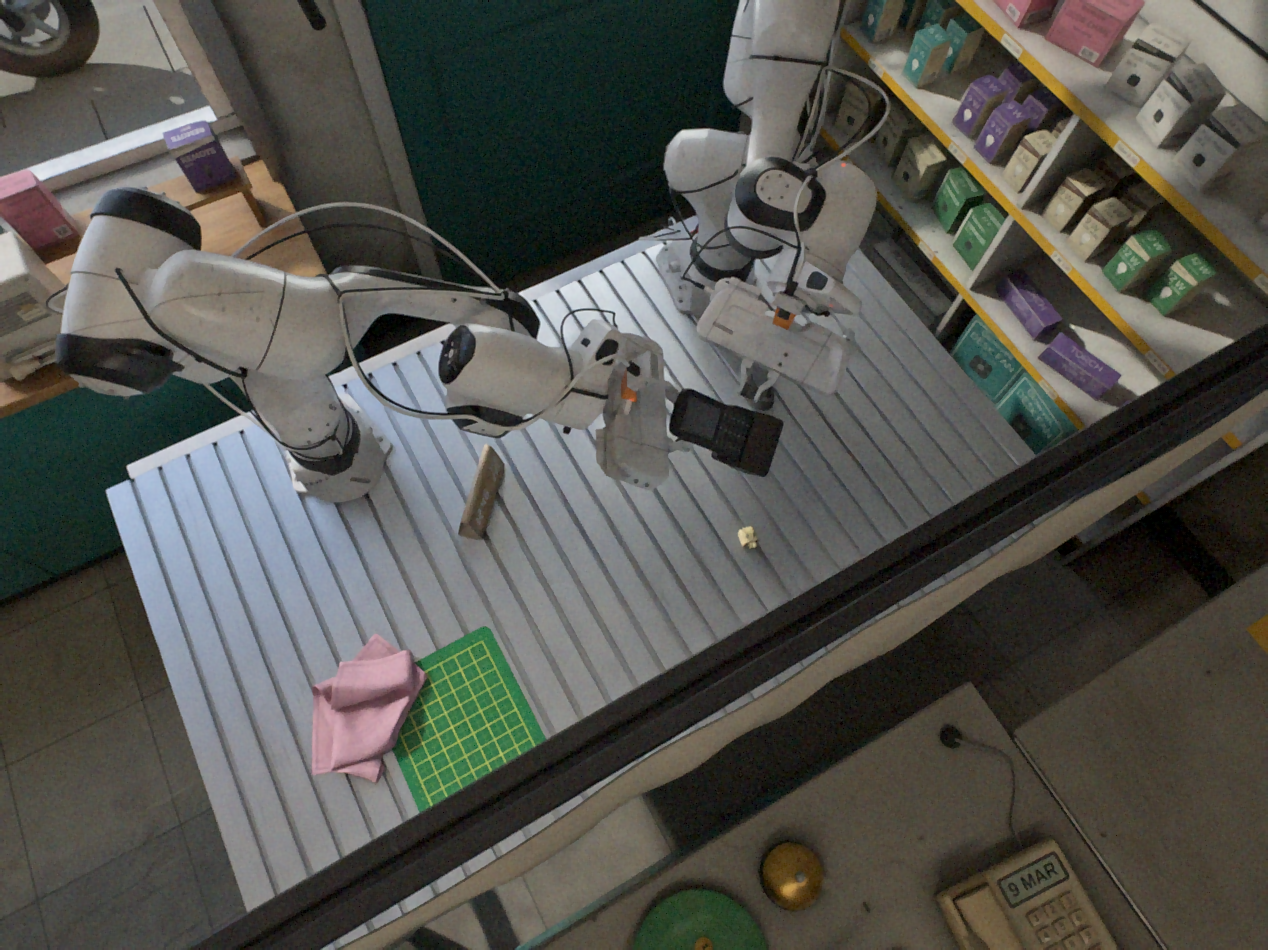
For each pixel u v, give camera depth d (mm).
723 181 1323
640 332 1625
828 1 1016
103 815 1920
